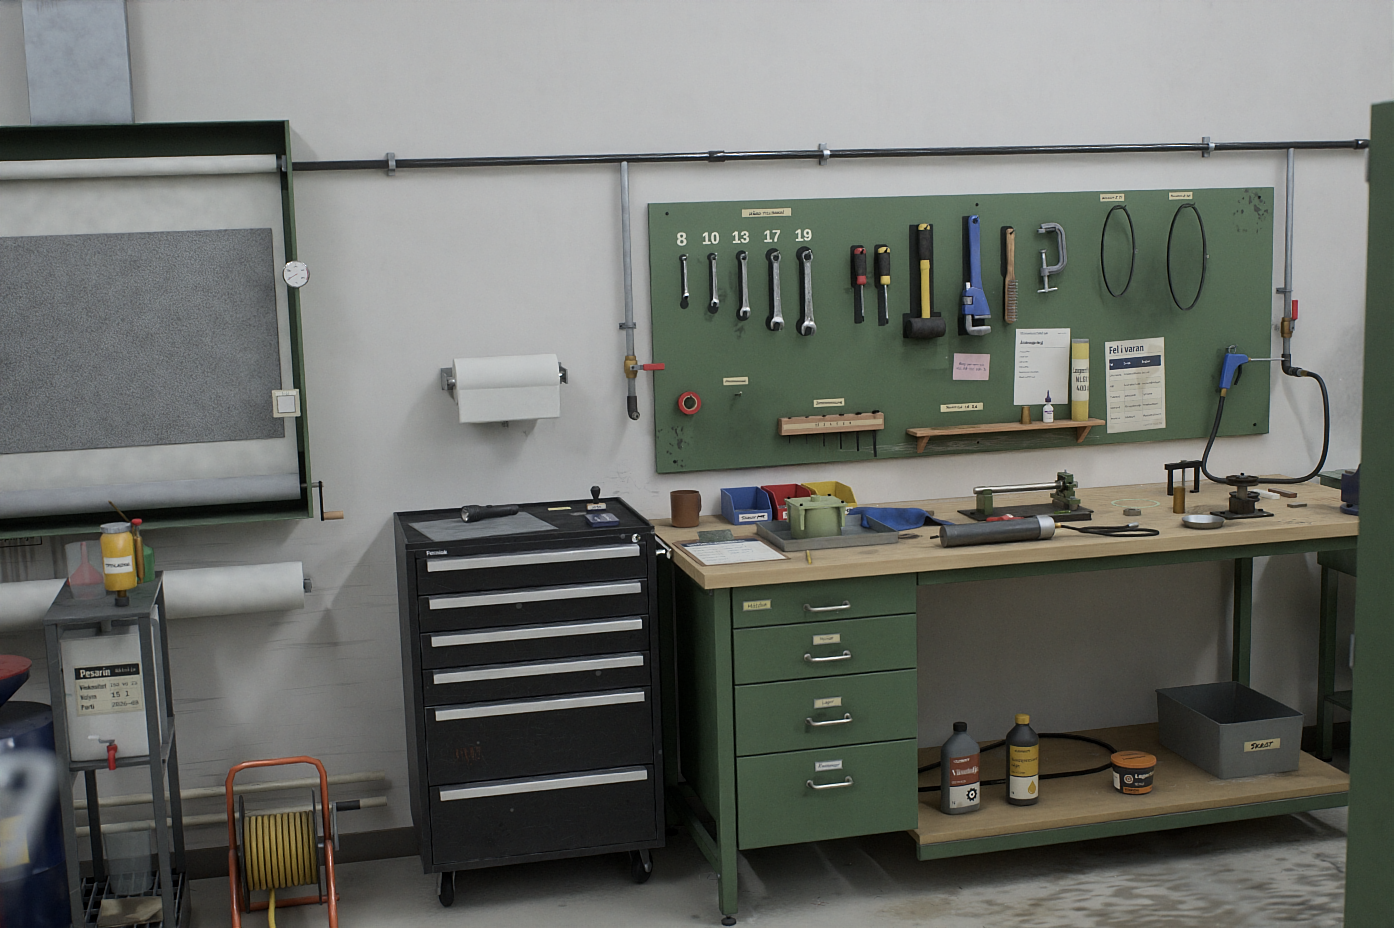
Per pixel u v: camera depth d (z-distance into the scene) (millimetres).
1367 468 2800
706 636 4336
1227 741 4604
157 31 4253
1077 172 4890
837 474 4849
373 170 4426
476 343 4554
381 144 4422
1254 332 5070
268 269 4304
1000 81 4796
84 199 4181
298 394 4238
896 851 4636
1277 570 5234
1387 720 2788
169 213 4233
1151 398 5020
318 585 4547
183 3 4258
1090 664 5127
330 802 4600
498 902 4369
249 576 4347
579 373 4632
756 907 4293
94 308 4218
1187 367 5034
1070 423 4878
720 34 4590
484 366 4438
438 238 4491
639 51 4545
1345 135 5077
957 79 4765
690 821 4506
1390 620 2764
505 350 4575
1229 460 5140
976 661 5036
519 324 4574
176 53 4271
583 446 4663
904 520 4525
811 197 4715
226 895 4457
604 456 4681
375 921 4270
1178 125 4944
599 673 4276
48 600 4226
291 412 4241
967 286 4790
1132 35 4870
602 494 4695
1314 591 5277
